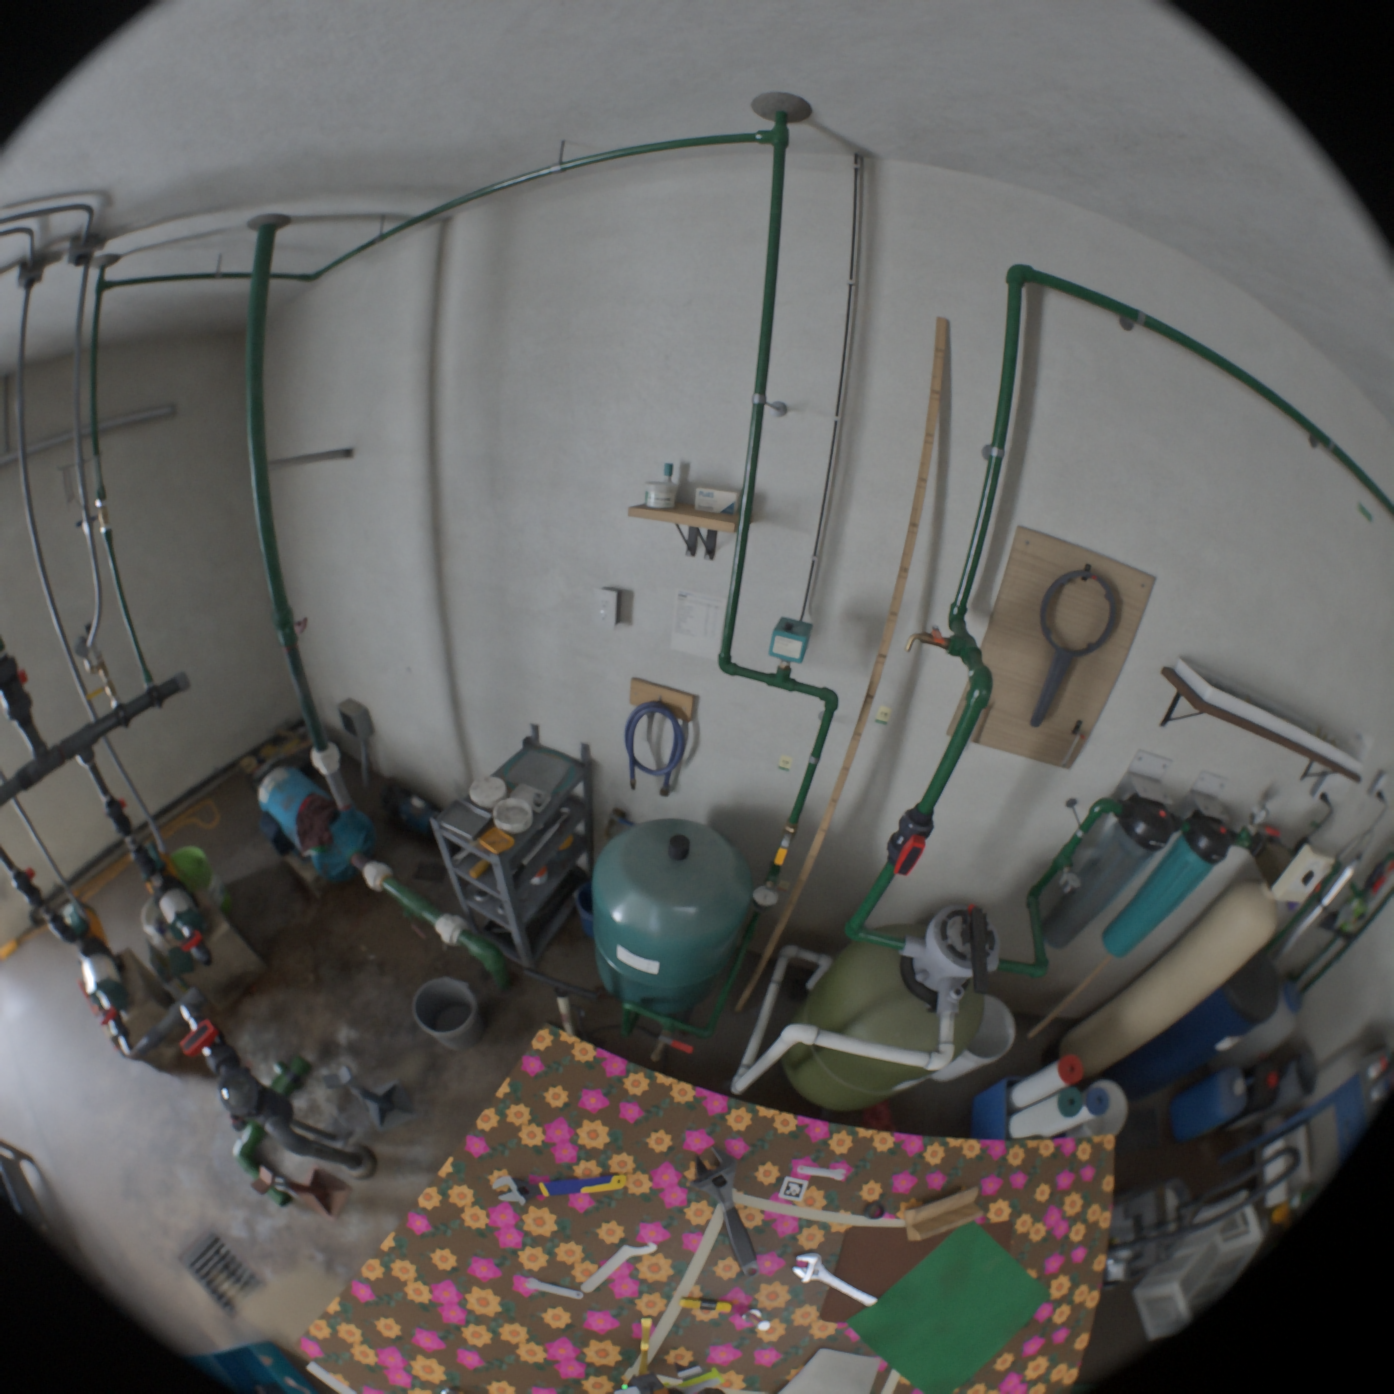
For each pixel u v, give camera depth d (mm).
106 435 1038
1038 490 784
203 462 1651
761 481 1050
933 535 935
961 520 893
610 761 1635
